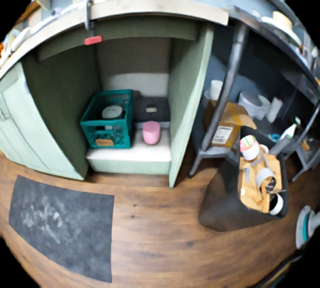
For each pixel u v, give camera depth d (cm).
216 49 74.9
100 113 93.7
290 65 30.6
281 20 21.3
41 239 43.6
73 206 67.5
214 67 86.0
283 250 37.0
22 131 39.0
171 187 81.6
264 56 49.4
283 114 94.0
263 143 50.5
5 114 28.3
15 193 56.7
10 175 65.7
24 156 56.3
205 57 26.5
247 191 35.2
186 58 41.7
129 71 86.6
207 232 63.5
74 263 41.9
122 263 49.7
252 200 33.5
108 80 90.5
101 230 61.1
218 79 93.3
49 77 35.1
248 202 33.2
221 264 47.9
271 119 89.2
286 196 28.3
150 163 78.4
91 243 54.3
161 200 77.5
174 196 79.5
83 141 72.0
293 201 65.2
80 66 58.1
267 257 40.3
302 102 90.9
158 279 44.4
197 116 84.8
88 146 79.0
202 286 39.0
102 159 75.5
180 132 54.8
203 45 25.0
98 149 78.5
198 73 30.7
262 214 26.4
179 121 57.1
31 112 31.8
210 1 47.3
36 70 26.3
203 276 44.1
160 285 41.5
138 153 78.4
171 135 81.8
